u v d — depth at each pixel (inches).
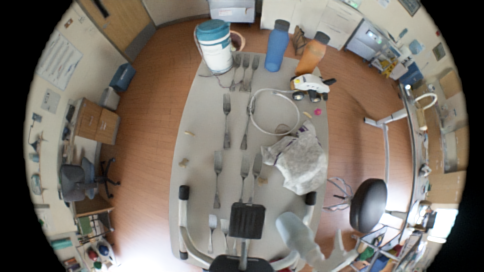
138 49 56.40
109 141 39.24
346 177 42.42
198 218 13.82
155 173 42.76
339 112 48.12
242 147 15.56
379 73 56.40
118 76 47.44
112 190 39.93
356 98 50.13
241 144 15.66
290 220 11.24
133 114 48.05
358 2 18.87
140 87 51.28
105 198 38.44
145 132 46.13
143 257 32.72
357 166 43.22
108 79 41.24
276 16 47.25
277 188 14.68
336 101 49.23
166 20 59.23
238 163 15.28
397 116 29.88
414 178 13.51
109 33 24.72
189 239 10.16
